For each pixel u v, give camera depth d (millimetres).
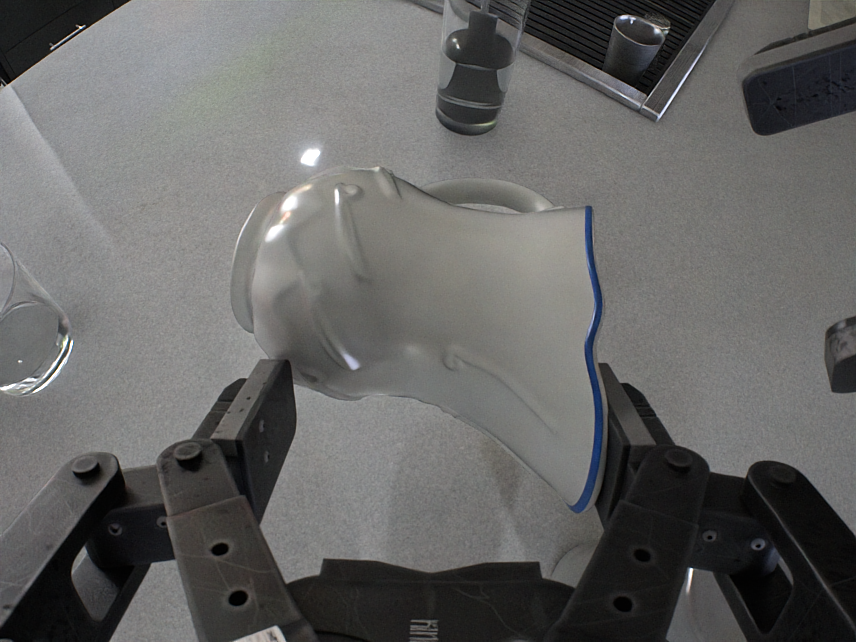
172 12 546
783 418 376
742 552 86
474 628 62
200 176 437
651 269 427
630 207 455
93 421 338
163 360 362
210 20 540
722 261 438
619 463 99
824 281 440
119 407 344
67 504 78
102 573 88
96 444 331
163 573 300
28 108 468
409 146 467
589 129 496
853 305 431
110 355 360
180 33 527
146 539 89
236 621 56
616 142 491
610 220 447
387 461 344
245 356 369
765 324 413
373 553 318
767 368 395
